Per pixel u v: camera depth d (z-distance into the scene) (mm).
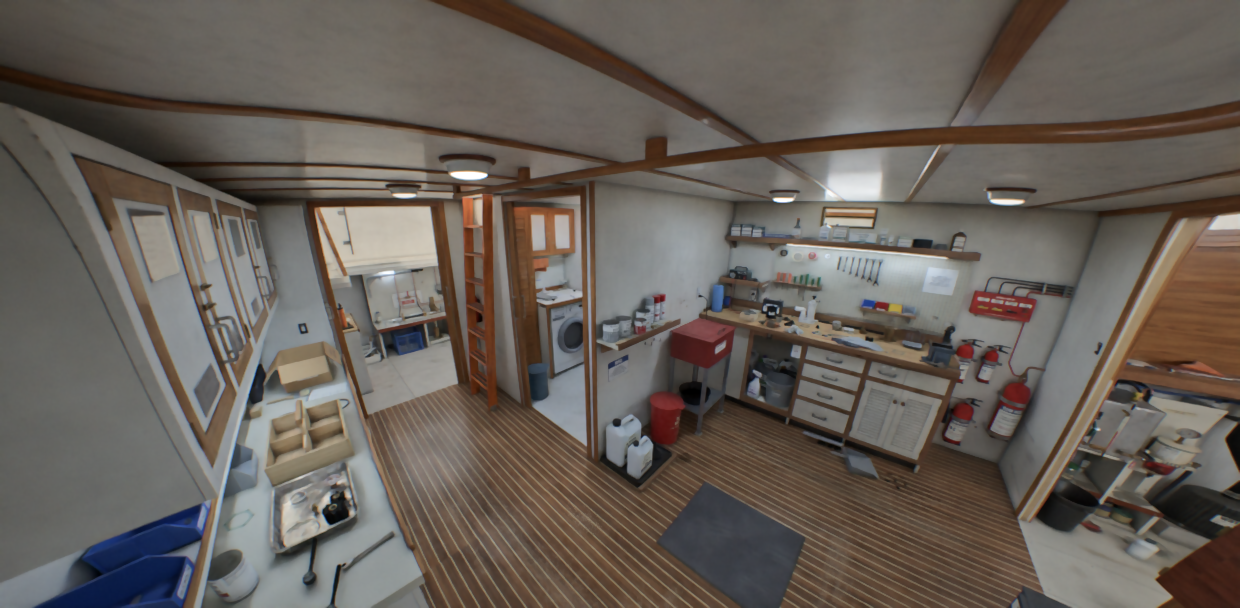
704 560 1571
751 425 2717
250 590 596
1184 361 1352
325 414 1308
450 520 1772
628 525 1787
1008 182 1037
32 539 279
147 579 424
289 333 1768
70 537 294
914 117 538
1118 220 1339
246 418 1260
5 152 234
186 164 710
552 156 1053
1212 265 1252
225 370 607
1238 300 1231
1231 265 1224
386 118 599
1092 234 1523
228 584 556
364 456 1111
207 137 552
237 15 234
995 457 2079
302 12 252
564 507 1904
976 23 253
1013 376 1942
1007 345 1942
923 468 2115
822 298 2763
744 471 2195
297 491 918
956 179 1115
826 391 2409
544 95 528
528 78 459
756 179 1524
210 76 328
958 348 2106
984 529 1575
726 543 1663
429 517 1780
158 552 477
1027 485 1621
